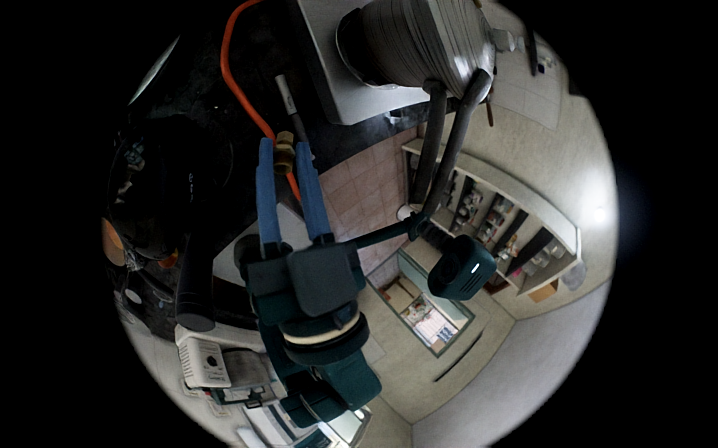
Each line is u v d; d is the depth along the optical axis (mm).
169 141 65
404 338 2045
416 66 112
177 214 105
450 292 157
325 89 191
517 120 580
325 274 75
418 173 187
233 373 246
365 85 205
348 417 708
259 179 97
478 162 1132
